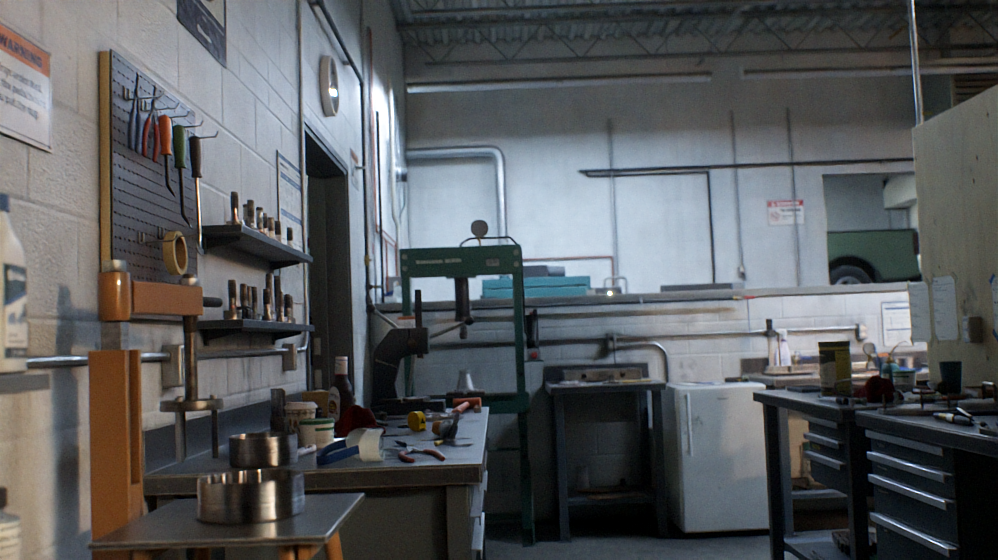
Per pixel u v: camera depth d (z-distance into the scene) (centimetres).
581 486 581.6
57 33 178.6
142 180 213.3
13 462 156.2
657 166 923.9
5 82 157.1
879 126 926.3
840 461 328.5
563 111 927.4
